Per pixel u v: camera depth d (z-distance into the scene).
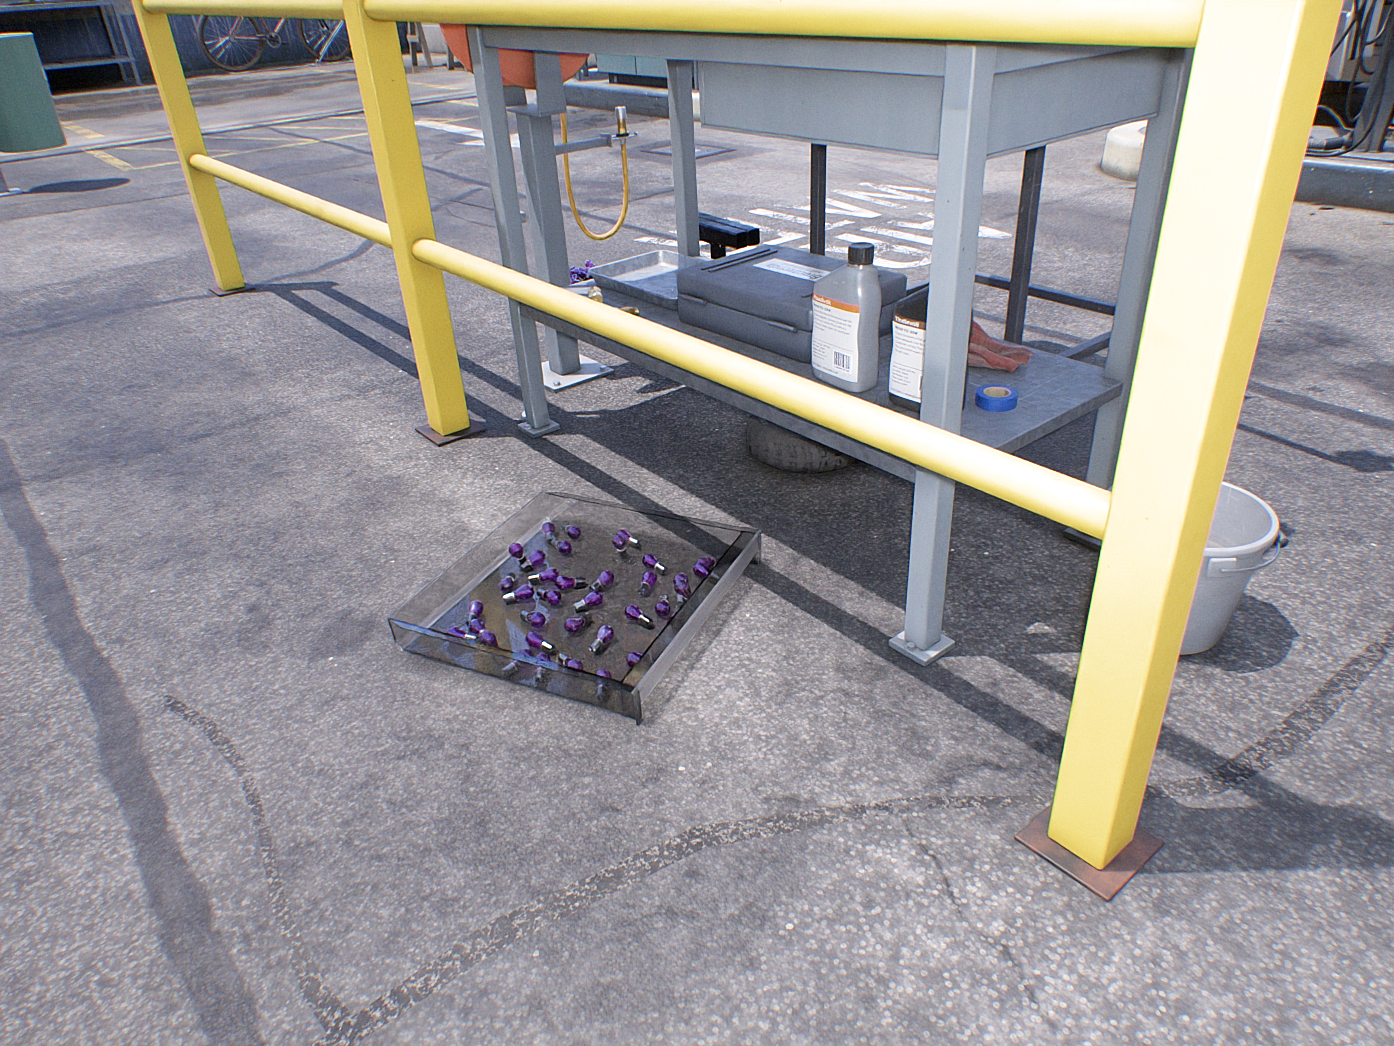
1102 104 1.262
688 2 1.126
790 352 1.689
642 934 1.061
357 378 2.552
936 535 1.344
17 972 1.062
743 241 2.741
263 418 2.352
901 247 3.377
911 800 1.207
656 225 3.821
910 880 1.105
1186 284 0.785
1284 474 1.871
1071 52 1.155
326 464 2.116
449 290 3.198
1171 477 0.856
